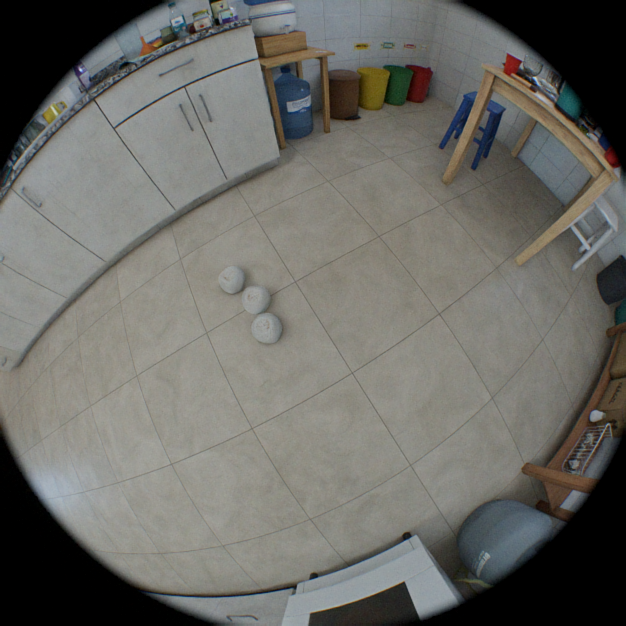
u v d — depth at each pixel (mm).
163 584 497
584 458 474
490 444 724
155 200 974
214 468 783
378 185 1184
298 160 1294
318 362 906
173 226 1202
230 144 956
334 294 993
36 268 707
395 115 1452
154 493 733
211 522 692
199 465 787
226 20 430
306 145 1345
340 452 786
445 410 801
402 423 803
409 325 926
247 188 1243
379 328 932
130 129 611
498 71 444
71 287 978
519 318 887
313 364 905
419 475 723
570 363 772
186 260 1111
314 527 680
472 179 1184
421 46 1135
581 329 816
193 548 631
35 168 404
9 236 467
